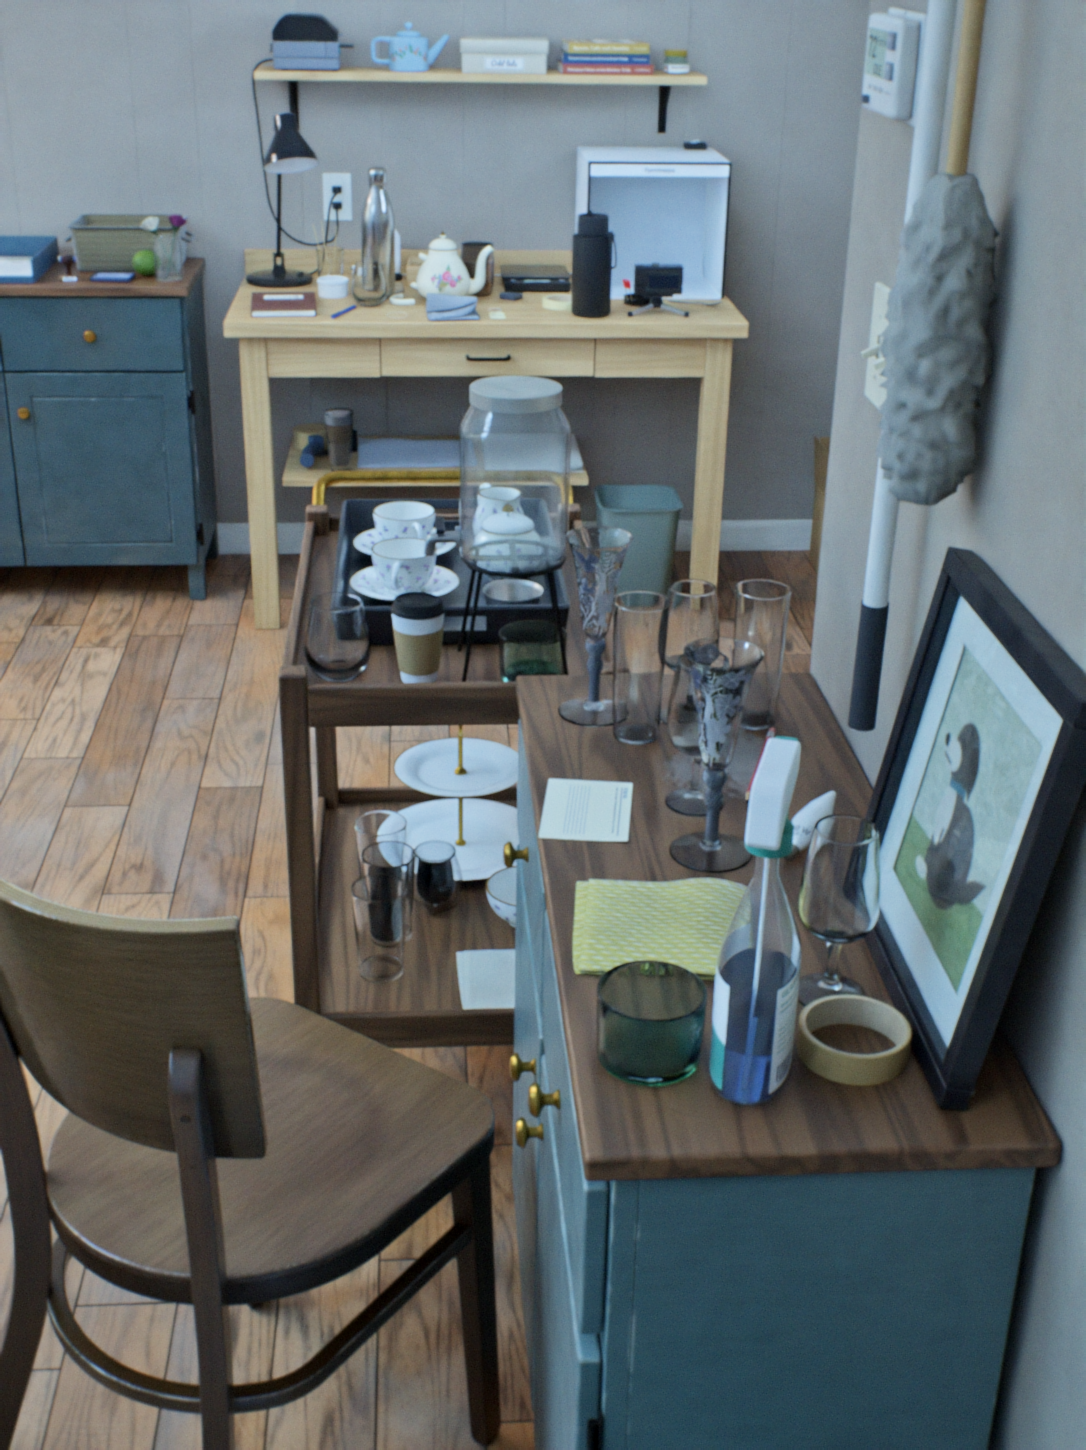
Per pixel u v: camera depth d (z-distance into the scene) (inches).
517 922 82.01
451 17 166.38
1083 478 47.39
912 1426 54.00
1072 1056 48.76
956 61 57.89
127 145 169.26
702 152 168.38
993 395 54.65
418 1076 73.96
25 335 161.20
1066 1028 49.19
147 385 163.92
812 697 77.44
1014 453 52.81
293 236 173.95
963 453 54.91
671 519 168.62
